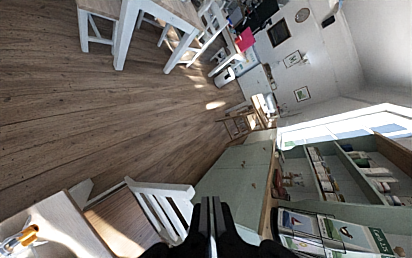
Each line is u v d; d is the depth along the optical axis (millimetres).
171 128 1303
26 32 614
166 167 1130
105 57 966
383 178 639
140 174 945
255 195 763
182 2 831
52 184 578
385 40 1531
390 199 518
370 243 380
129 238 461
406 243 421
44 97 636
